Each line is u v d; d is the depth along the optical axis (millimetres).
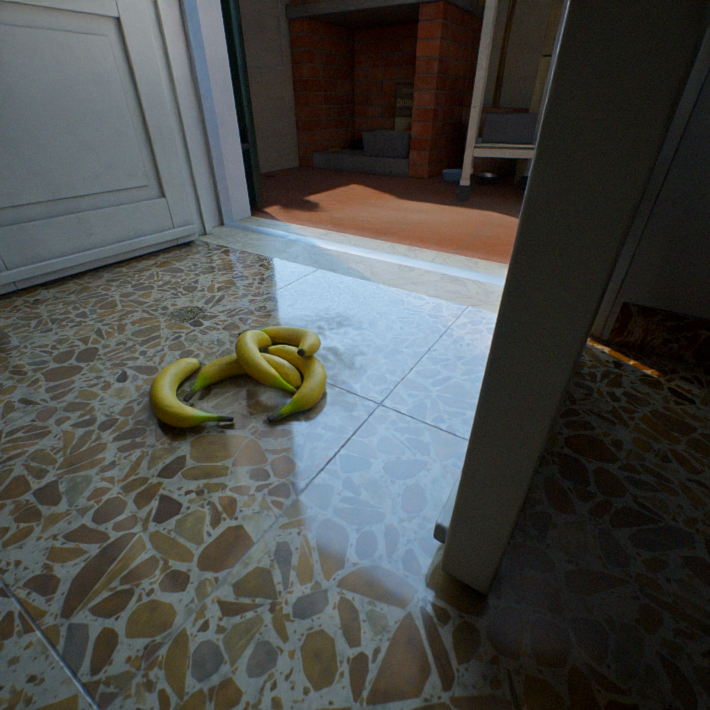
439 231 1292
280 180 2107
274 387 590
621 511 413
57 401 562
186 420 499
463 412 543
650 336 655
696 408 551
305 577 355
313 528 396
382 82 2477
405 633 318
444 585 349
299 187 1939
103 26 853
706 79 496
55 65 806
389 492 432
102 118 901
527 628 321
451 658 304
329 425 521
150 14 950
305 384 550
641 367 635
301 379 578
